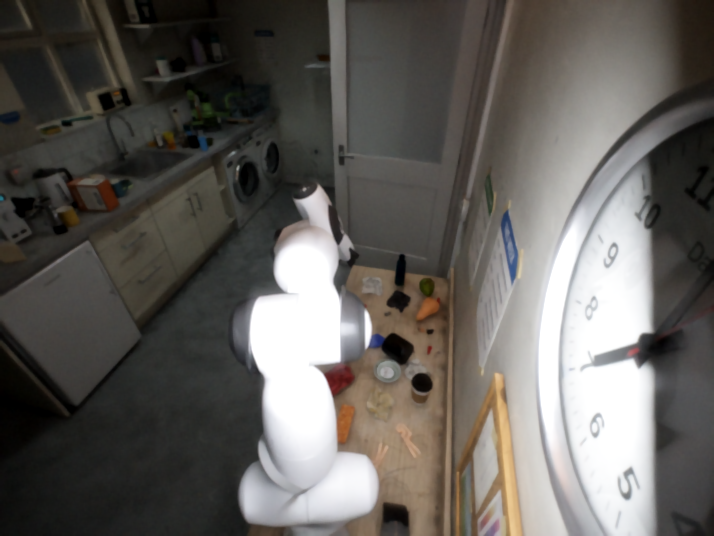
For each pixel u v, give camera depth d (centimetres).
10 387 194.4
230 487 171.7
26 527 159.2
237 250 333.2
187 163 266.9
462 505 68.7
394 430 106.5
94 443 189.2
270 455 52.3
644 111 28.3
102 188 199.8
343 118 236.3
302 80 374.5
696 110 16.8
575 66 45.1
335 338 49.1
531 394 43.8
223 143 303.3
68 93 244.2
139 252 234.9
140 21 259.7
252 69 380.2
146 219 236.9
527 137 64.0
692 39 23.9
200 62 329.0
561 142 46.1
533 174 56.8
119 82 280.4
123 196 222.9
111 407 205.8
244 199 353.1
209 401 208.5
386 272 167.6
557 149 47.3
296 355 49.6
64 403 202.9
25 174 209.4
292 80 377.0
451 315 135.1
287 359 49.4
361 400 114.5
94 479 175.0
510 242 64.3
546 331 31.3
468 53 191.3
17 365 171.9
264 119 367.9
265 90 374.9
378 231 281.6
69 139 235.3
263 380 219.7
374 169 250.1
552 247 43.9
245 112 353.1
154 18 271.8
